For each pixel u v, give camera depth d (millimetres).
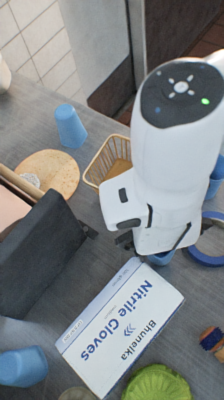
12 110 881
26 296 570
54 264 598
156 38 1768
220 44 2146
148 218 347
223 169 613
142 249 464
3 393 556
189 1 1859
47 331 593
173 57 2063
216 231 630
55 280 636
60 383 549
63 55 1258
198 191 324
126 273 553
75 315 598
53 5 1099
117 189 377
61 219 529
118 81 1856
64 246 593
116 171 729
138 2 1504
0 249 464
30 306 606
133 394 461
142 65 1827
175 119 237
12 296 526
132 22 1623
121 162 737
